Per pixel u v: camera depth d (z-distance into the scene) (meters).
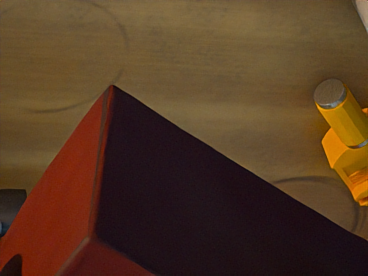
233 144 0.529
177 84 0.492
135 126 0.219
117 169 0.204
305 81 0.507
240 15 0.469
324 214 0.586
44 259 0.202
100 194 0.195
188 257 0.199
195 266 0.198
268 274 0.212
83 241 0.186
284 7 0.471
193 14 0.463
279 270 0.215
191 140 0.229
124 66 0.477
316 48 0.493
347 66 0.506
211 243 0.207
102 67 0.475
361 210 0.590
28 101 0.481
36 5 0.442
